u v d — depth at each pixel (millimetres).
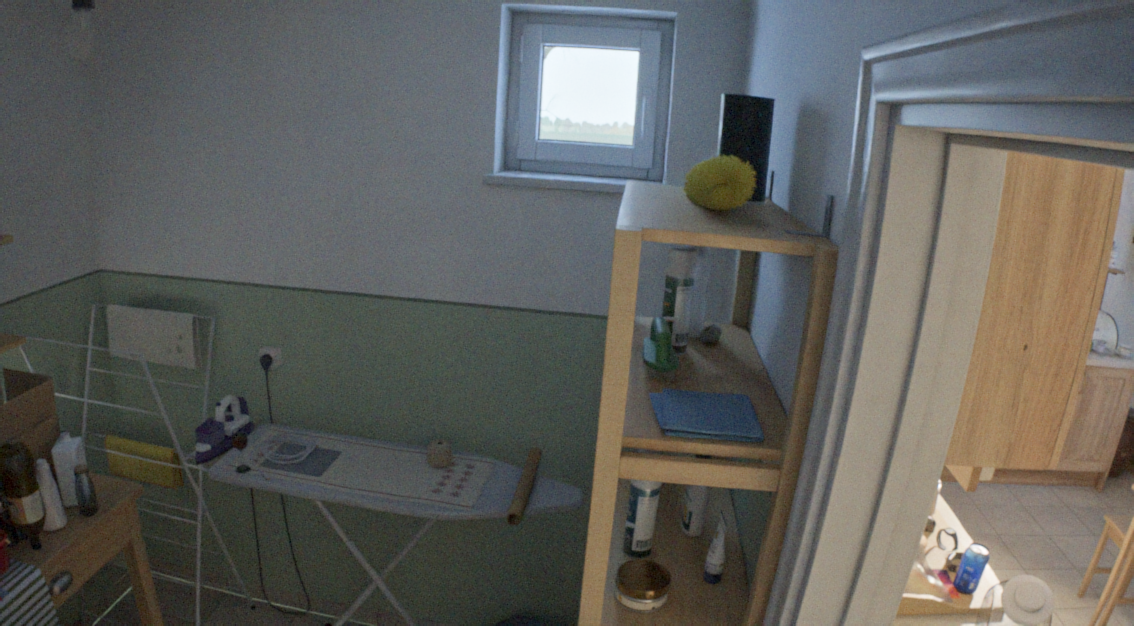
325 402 2360
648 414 1083
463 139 2061
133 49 2125
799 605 883
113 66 2151
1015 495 3700
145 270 2335
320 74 2066
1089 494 3665
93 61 2156
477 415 2290
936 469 799
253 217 2221
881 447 802
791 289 1170
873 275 756
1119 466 3797
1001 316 964
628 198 1231
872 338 770
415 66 2022
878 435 799
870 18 790
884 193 734
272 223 2216
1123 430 3752
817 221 1026
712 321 2100
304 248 2223
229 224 2240
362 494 1945
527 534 2385
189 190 2229
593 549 1026
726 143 1265
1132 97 291
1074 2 332
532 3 1929
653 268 2084
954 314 748
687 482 983
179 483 2288
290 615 2599
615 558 1285
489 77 2002
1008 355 978
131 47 2124
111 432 2488
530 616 2481
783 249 904
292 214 2198
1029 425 1000
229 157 2178
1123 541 2465
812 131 1084
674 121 1963
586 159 2168
